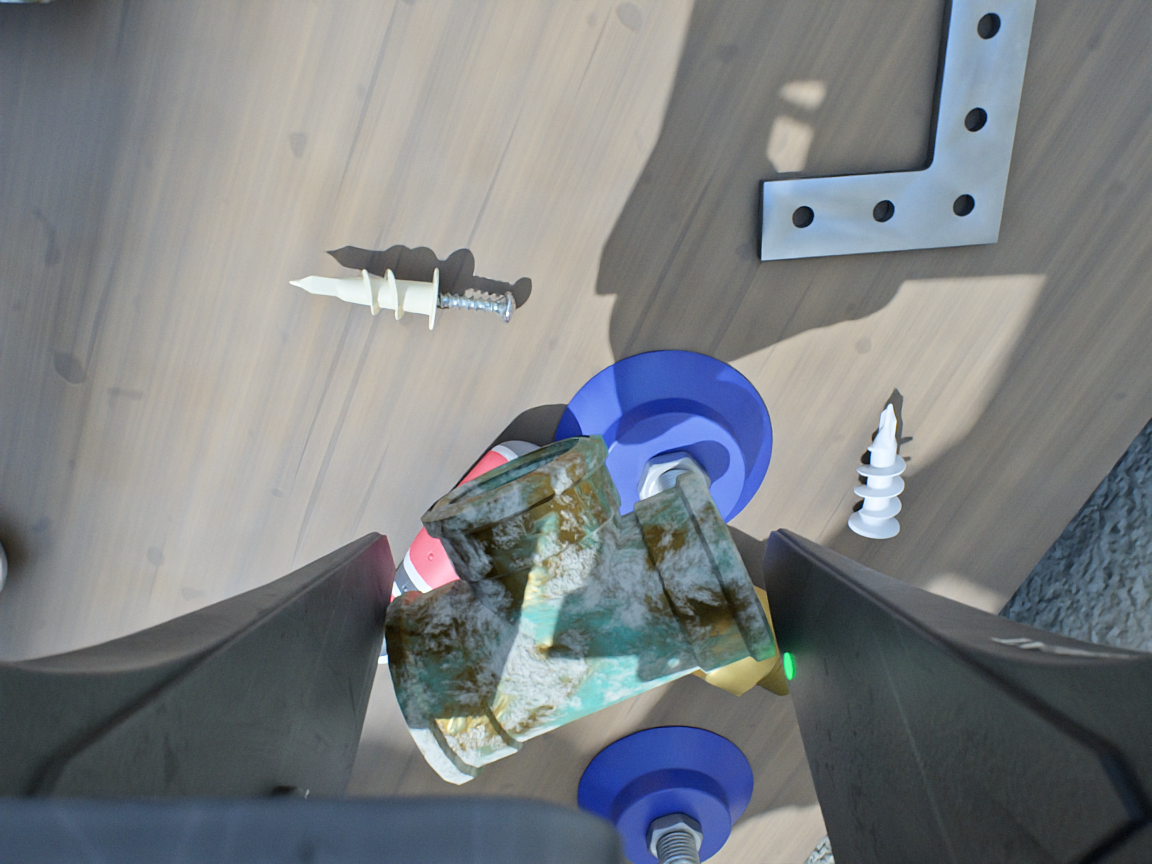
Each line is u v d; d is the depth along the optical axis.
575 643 0.135
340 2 0.183
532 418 0.229
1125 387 0.236
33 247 0.202
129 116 0.191
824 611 0.118
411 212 0.204
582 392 0.225
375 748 0.278
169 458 0.228
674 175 0.203
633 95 0.195
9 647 0.252
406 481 0.235
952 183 0.204
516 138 0.198
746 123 0.199
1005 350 0.229
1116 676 0.059
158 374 0.218
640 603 0.135
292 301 0.211
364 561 0.133
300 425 0.226
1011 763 0.071
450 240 0.207
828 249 0.209
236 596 0.104
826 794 0.122
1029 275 0.220
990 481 0.246
